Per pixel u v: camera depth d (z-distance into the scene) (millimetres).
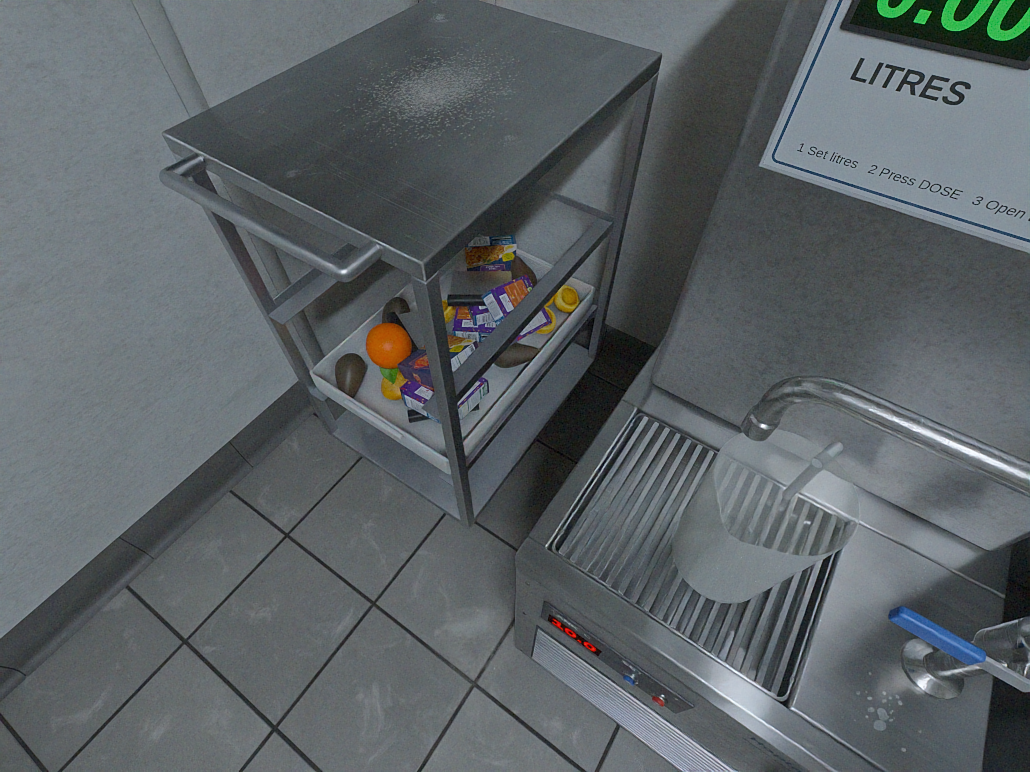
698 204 1186
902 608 494
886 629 613
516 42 916
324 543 1357
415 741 1118
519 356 1216
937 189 430
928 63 383
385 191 672
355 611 1264
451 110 786
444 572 1317
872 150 437
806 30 411
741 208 535
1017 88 367
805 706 569
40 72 759
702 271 613
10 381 906
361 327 1256
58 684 1178
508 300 1204
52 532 1099
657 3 966
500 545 1357
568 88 826
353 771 1089
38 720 1141
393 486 1449
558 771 1090
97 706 1155
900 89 401
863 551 664
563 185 1362
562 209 1418
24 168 792
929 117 403
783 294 575
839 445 549
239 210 654
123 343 1034
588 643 738
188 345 1154
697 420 773
